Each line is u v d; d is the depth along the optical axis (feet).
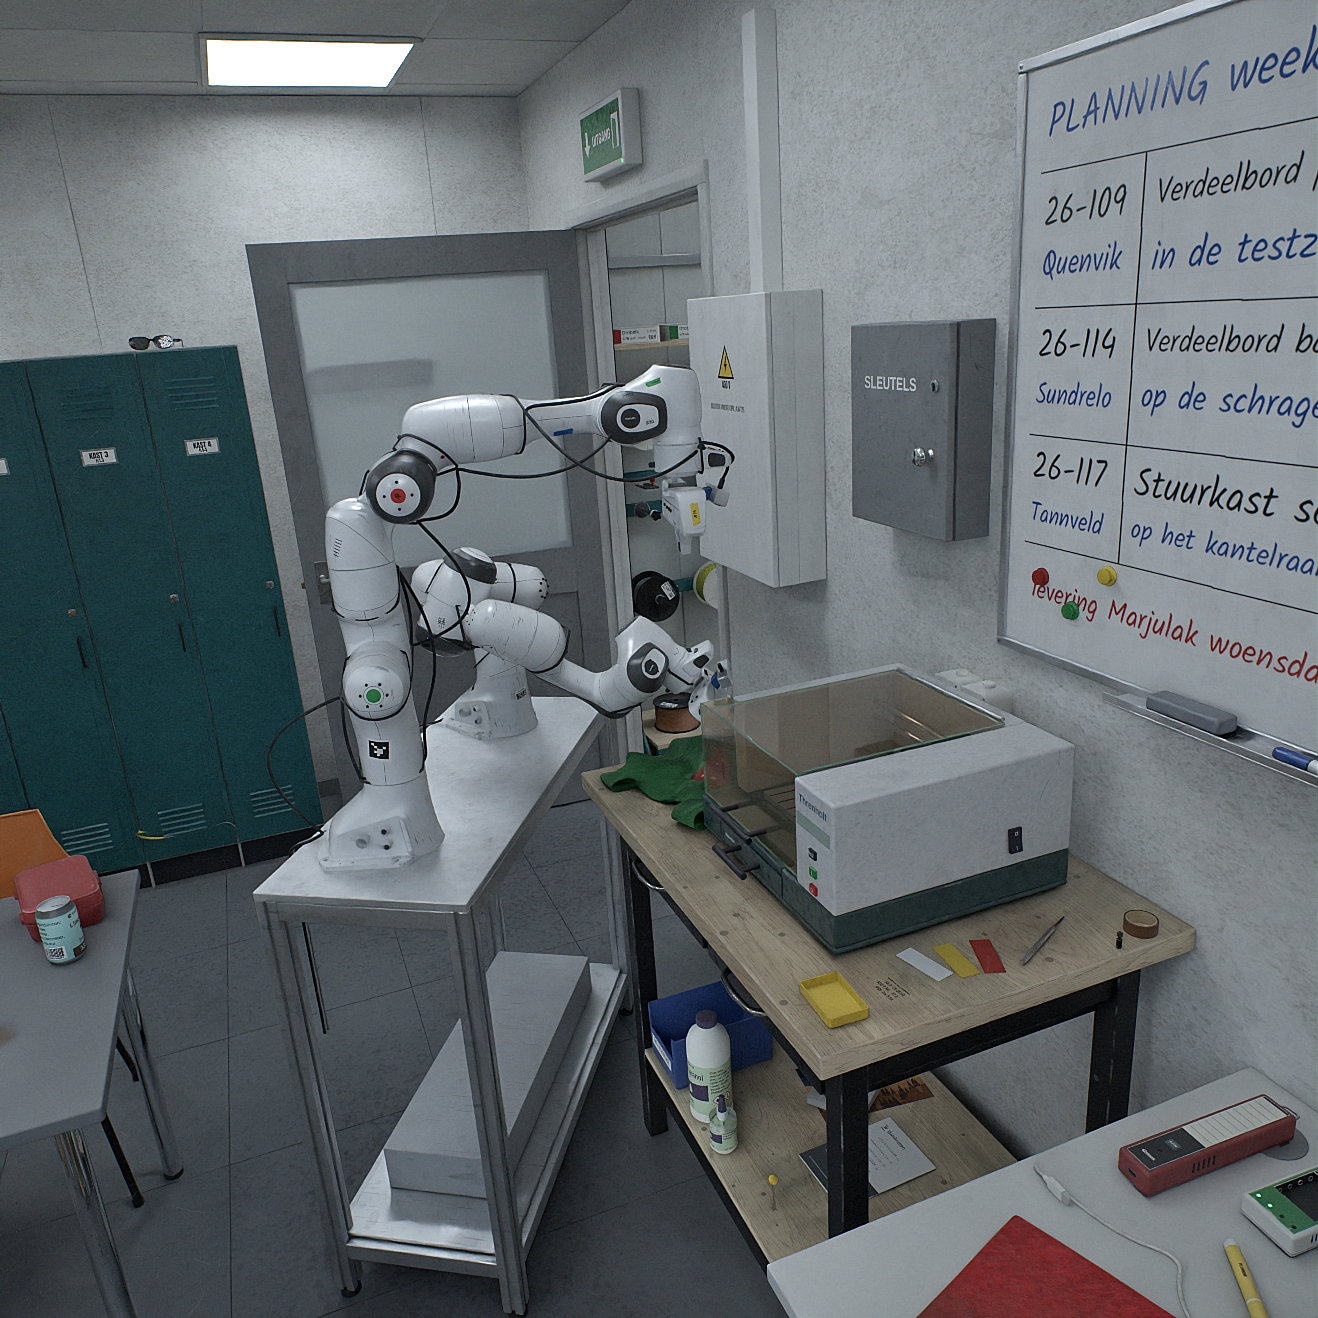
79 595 10.968
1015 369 5.459
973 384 5.652
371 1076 8.808
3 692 10.948
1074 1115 6.158
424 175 12.622
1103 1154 4.427
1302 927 4.491
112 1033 5.663
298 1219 7.429
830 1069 4.379
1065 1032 6.102
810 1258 4.039
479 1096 6.020
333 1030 9.425
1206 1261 3.914
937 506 5.876
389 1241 6.646
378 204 12.521
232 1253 7.189
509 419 5.583
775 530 7.493
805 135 6.999
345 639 5.985
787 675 8.654
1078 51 4.711
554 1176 7.155
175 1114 8.528
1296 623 4.223
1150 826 5.203
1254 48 3.968
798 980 4.845
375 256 11.007
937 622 6.571
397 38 9.825
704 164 8.363
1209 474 4.482
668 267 14.022
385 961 10.404
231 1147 8.137
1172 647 4.830
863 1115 4.750
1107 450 4.986
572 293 11.719
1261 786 4.559
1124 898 5.311
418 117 12.430
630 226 13.691
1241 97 4.051
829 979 4.803
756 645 9.112
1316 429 4.003
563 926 10.792
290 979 6.027
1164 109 4.376
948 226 5.824
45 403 10.396
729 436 7.859
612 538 12.785
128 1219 7.530
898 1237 4.103
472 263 11.315
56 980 6.174
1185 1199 4.183
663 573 15.199
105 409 10.591
